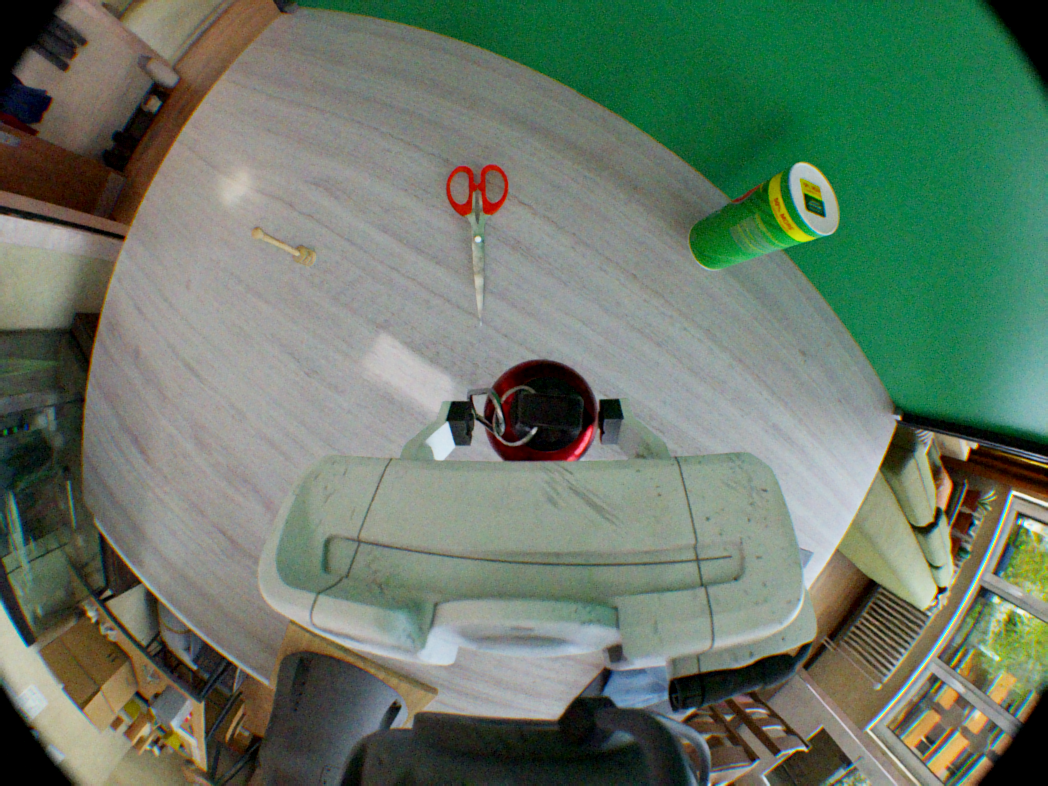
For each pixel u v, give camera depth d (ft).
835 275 1.098
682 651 0.234
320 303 1.140
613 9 0.634
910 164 0.437
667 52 0.708
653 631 0.249
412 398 1.204
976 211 0.320
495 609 0.244
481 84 1.082
